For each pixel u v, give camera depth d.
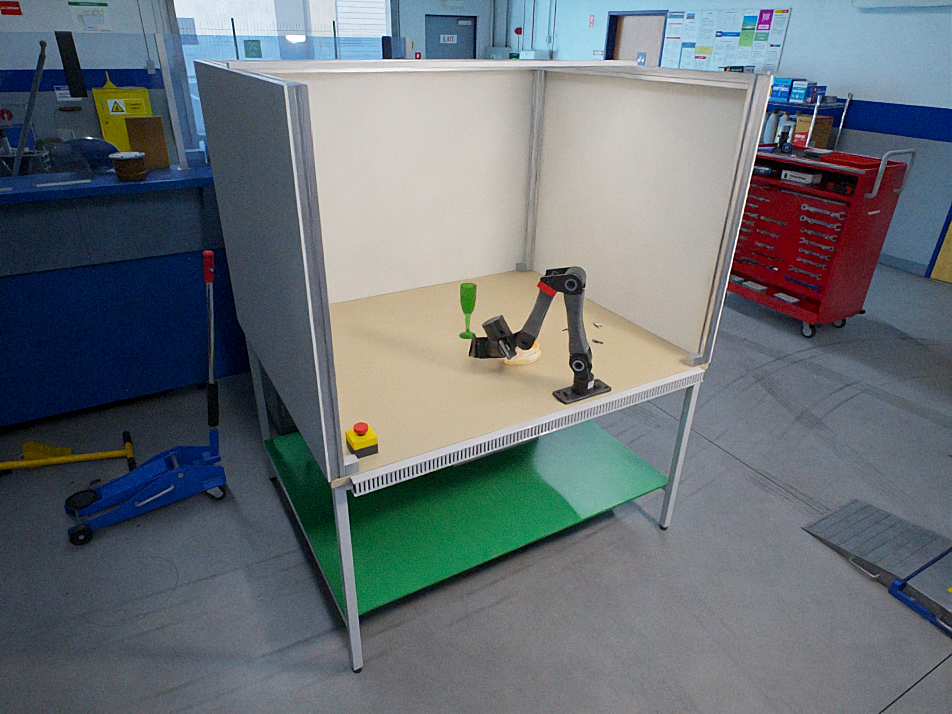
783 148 4.255
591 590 2.271
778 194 4.222
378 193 2.521
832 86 5.681
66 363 2.991
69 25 7.498
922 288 5.108
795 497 2.750
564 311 2.587
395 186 2.545
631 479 2.485
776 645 2.077
